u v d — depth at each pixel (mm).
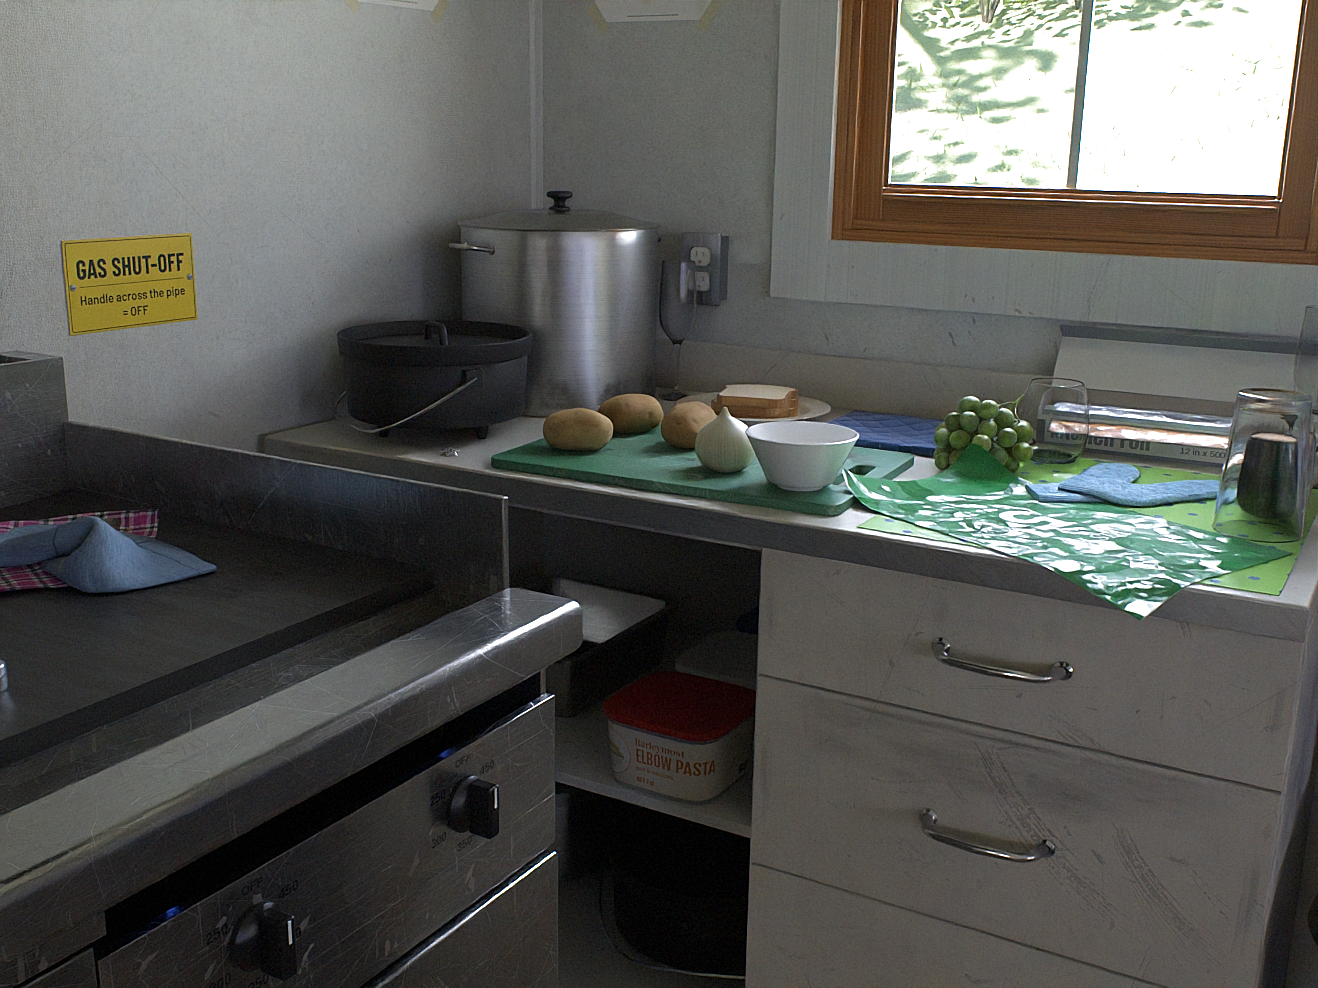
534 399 2003
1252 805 1318
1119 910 1409
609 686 2059
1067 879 1432
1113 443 1820
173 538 1349
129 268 1660
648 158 2231
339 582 1224
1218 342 1828
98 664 1027
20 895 732
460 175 2177
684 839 2106
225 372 1816
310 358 1948
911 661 1470
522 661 1117
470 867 1156
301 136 1873
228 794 853
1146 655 1340
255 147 1806
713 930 1937
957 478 1668
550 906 1266
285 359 1906
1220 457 1759
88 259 1609
